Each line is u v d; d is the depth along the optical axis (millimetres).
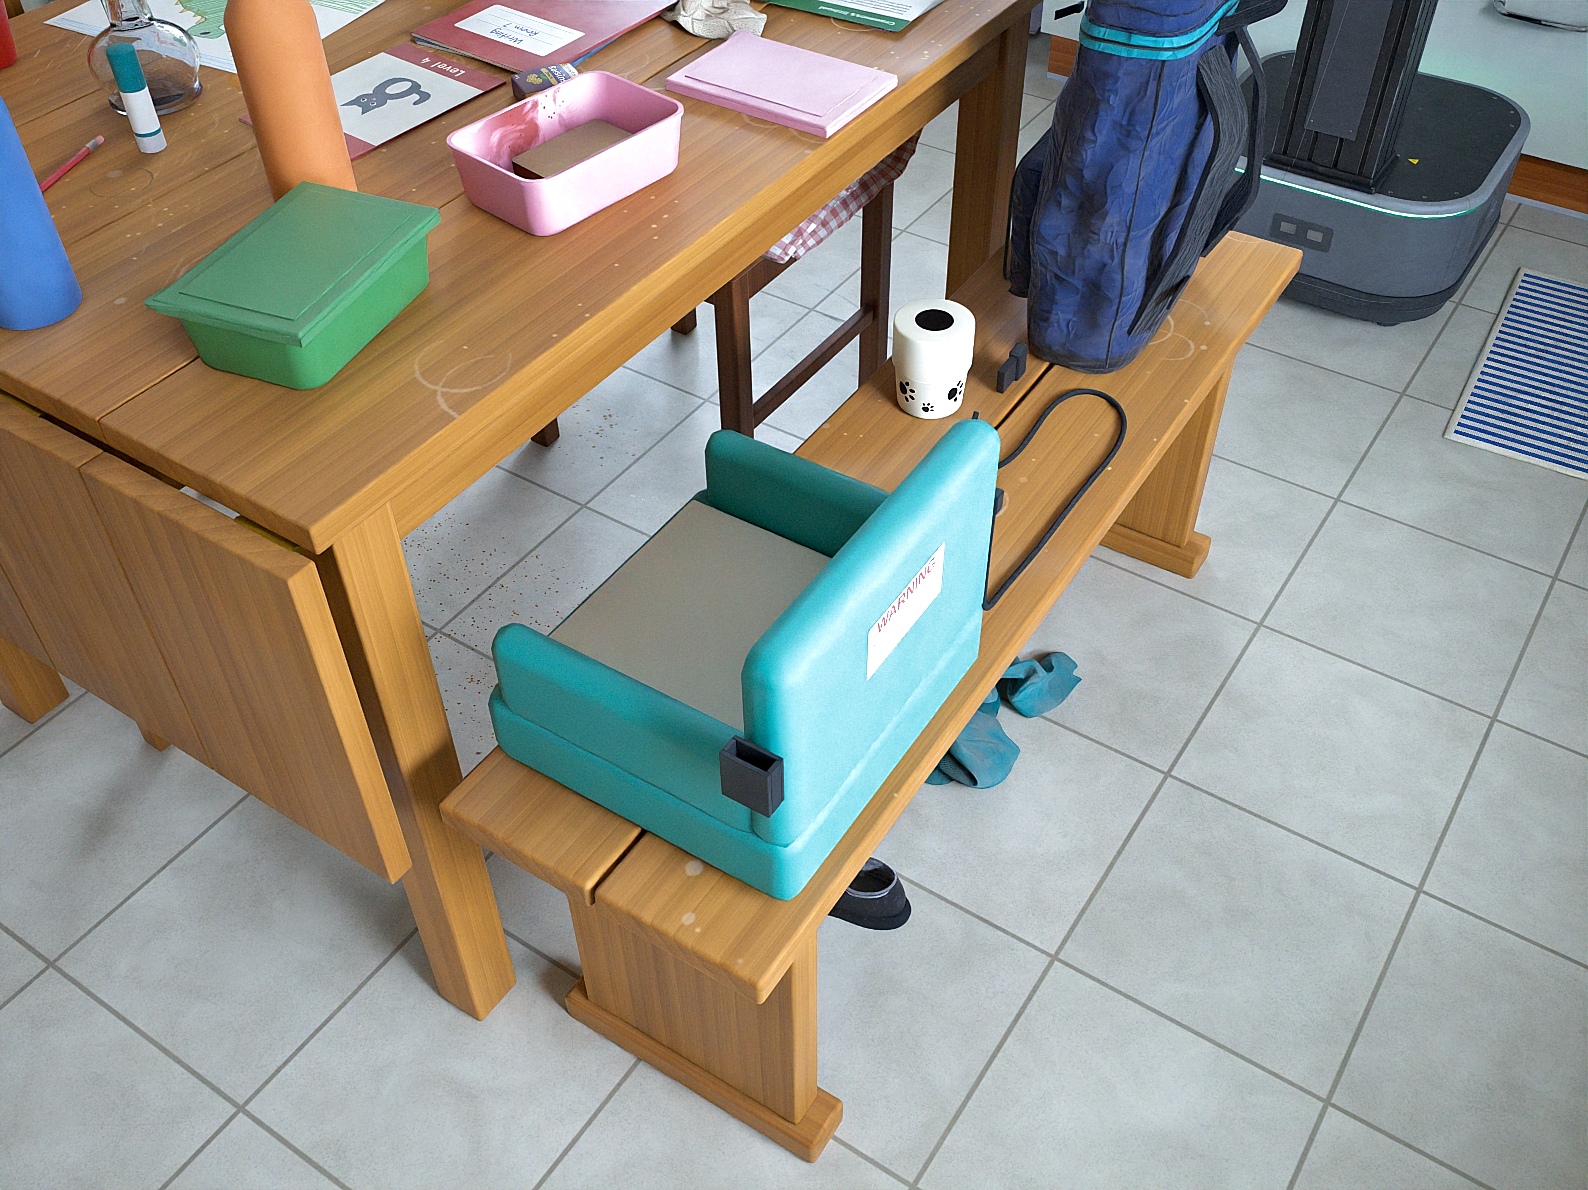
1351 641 1955
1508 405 2305
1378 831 1735
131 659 1288
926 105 1636
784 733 988
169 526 1065
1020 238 1609
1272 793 1777
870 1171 1450
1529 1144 1463
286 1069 1534
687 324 2464
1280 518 2131
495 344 1158
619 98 1367
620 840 1185
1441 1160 1452
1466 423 2274
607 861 1172
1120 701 1884
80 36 1572
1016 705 1856
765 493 1291
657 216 1295
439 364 1140
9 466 1174
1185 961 1614
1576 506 2143
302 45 1193
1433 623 1977
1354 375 2376
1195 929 1643
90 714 1887
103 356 1152
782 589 1256
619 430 2294
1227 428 2282
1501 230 2686
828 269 2617
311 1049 1550
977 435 1122
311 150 1246
